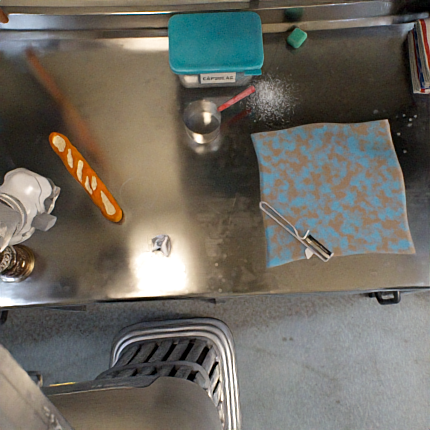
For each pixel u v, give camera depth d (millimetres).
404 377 1658
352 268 842
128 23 950
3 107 933
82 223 867
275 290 832
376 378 1657
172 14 929
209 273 840
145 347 1356
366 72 954
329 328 1703
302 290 833
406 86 944
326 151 905
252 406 1631
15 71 955
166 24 957
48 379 1659
